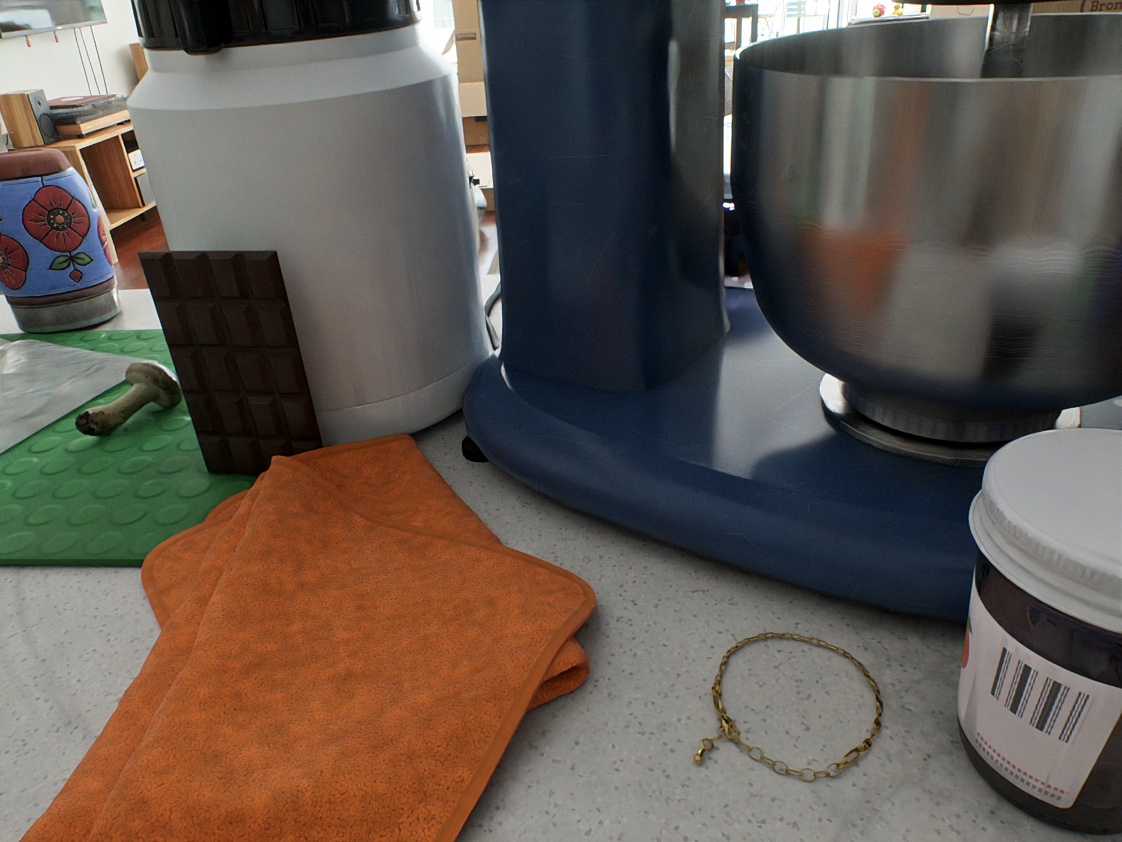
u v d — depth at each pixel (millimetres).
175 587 358
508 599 322
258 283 372
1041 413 315
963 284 267
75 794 256
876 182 266
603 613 331
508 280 435
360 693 288
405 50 400
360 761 260
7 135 3888
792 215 297
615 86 357
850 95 261
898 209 265
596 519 386
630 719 285
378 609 325
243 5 355
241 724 276
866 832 243
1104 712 210
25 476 450
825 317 309
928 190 257
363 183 387
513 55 375
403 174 398
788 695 289
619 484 359
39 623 350
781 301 330
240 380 405
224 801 249
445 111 415
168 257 380
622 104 360
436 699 280
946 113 245
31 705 310
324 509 378
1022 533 206
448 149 421
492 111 399
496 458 408
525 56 372
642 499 352
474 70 6124
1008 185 246
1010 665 225
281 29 360
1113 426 358
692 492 344
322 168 376
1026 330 270
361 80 374
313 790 251
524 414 408
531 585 329
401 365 433
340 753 263
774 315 342
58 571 381
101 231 647
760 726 278
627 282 397
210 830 243
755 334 467
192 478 435
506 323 452
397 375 434
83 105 3936
